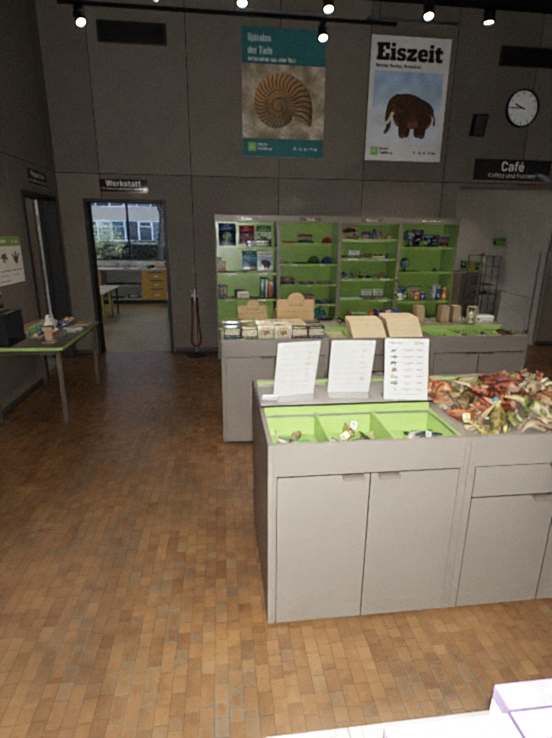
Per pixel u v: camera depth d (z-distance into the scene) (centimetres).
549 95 657.5
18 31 504.6
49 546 263.2
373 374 389.0
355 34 605.8
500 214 878.9
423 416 231.8
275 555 199.8
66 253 638.9
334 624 212.5
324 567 204.7
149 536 272.8
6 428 420.5
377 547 205.2
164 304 1167.2
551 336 767.3
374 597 213.1
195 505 304.5
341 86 621.4
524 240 811.7
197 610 219.6
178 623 212.1
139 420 441.8
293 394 233.7
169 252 655.2
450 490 201.2
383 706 175.7
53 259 620.6
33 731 165.6
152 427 426.2
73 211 624.9
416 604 217.4
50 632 206.6
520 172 683.2
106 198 625.3
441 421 216.5
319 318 437.7
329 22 598.3
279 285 643.0
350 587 209.7
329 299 698.3
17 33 501.9
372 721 170.2
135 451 378.9
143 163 618.7
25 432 412.6
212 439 402.6
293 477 189.8
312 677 186.9
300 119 623.5
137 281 1213.7
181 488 324.6
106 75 584.8
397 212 678.3
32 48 542.2
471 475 200.4
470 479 200.9
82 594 228.5
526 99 652.4
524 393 241.3
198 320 664.5
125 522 285.8
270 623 210.0
